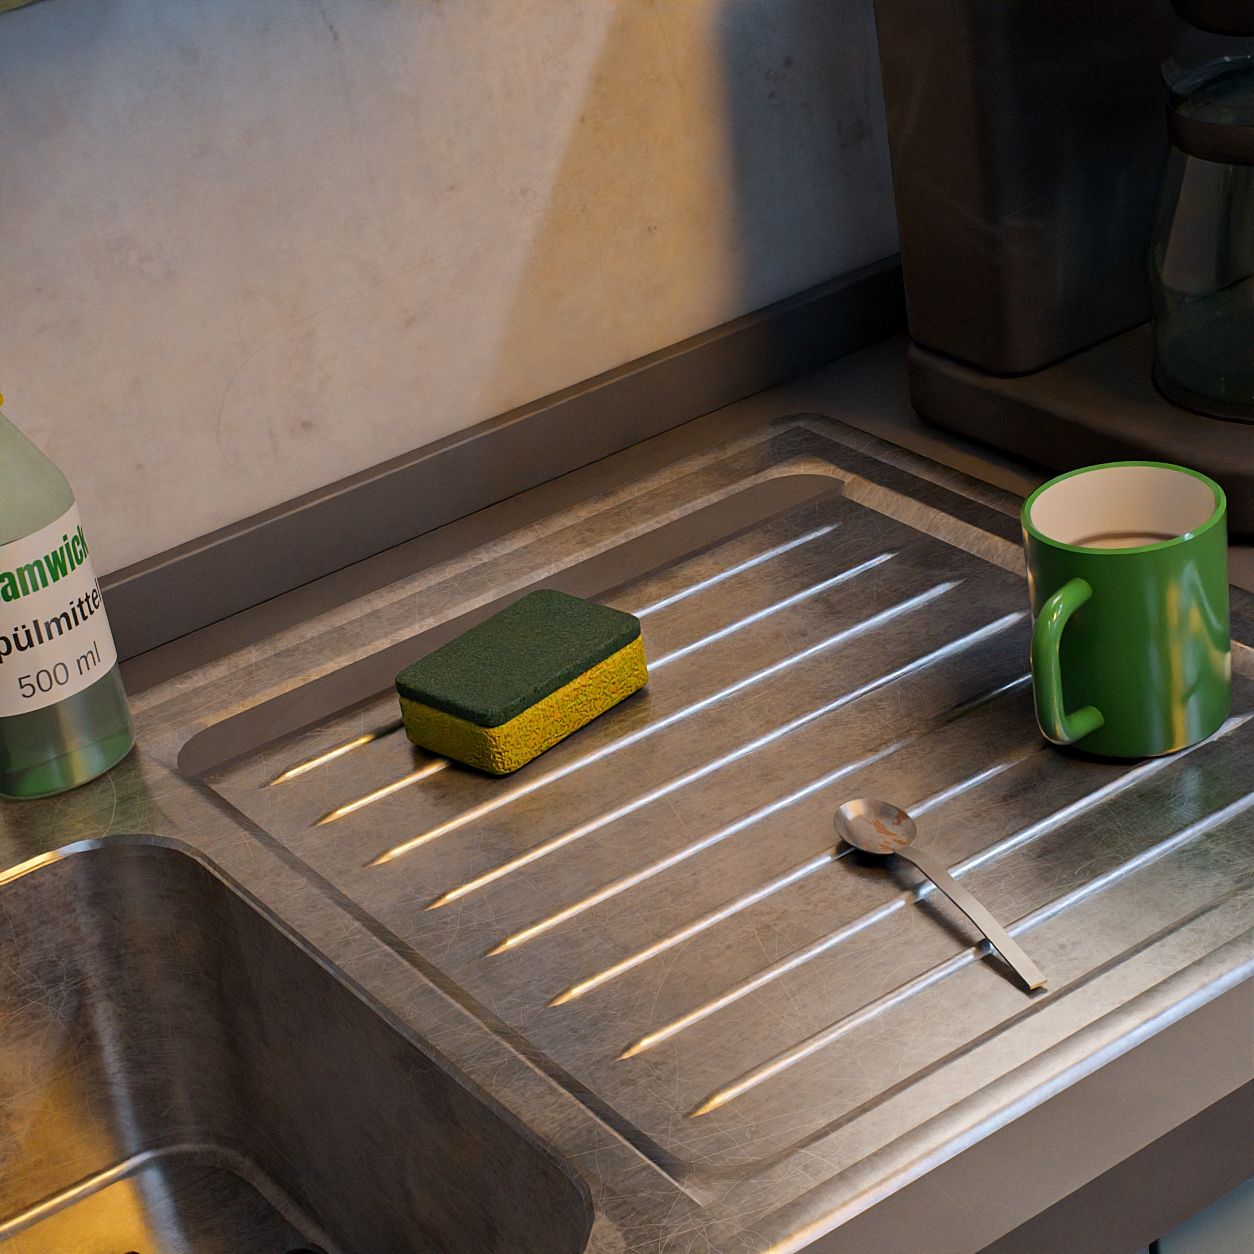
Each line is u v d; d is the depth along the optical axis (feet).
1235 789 3.559
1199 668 3.587
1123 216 4.406
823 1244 2.892
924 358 4.546
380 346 4.441
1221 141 4.004
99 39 4.010
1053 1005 3.181
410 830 3.759
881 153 4.911
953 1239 2.871
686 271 4.745
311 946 3.512
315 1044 3.587
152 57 4.065
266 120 4.203
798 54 4.739
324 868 3.705
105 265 4.125
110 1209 3.904
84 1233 3.865
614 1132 3.092
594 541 4.409
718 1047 3.236
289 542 4.391
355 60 4.257
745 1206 2.951
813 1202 2.933
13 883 3.778
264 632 4.311
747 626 4.132
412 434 4.528
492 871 3.625
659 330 4.751
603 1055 3.255
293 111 4.224
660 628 4.166
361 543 4.470
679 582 4.289
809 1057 3.195
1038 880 3.443
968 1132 3.001
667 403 4.738
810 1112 3.107
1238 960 3.197
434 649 4.181
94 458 4.213
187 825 3.813
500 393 4.603
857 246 4.945
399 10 4.274
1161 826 3.509
